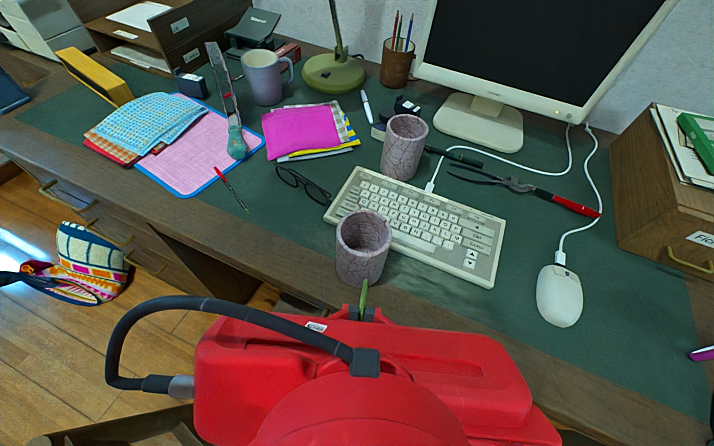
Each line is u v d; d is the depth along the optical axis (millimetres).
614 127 747
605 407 387
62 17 749
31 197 1402
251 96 698
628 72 657
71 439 257
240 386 148
